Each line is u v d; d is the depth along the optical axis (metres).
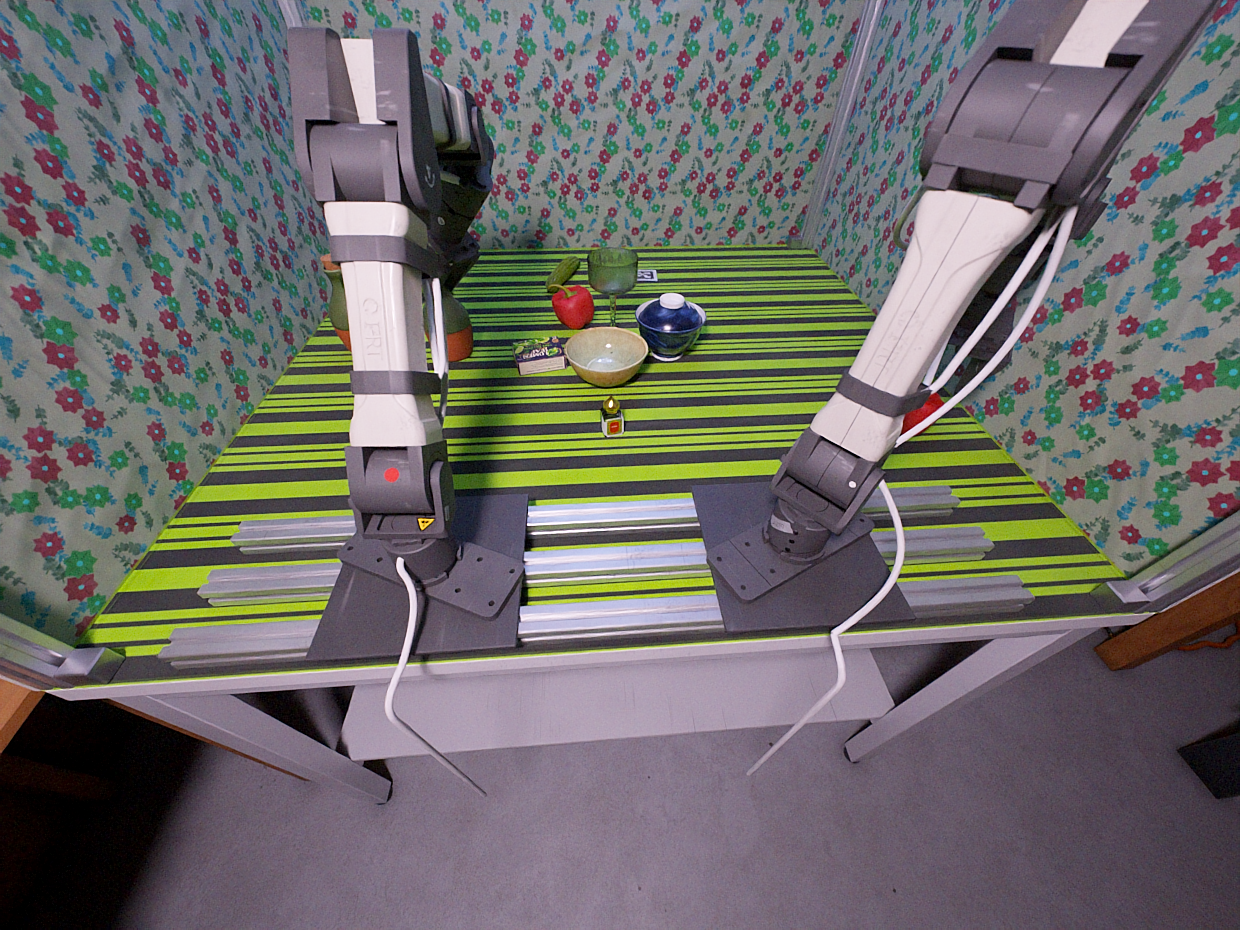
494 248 1.200
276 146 0.813
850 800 1.030
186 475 0.602
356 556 0.490
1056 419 0.605
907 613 0.462
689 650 0.483
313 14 0.870
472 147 0.544
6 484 0.417
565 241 1.201
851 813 1.014
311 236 0.906
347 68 0.369
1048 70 0.255
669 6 0.899
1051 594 0.520
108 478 0.505
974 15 0.699
